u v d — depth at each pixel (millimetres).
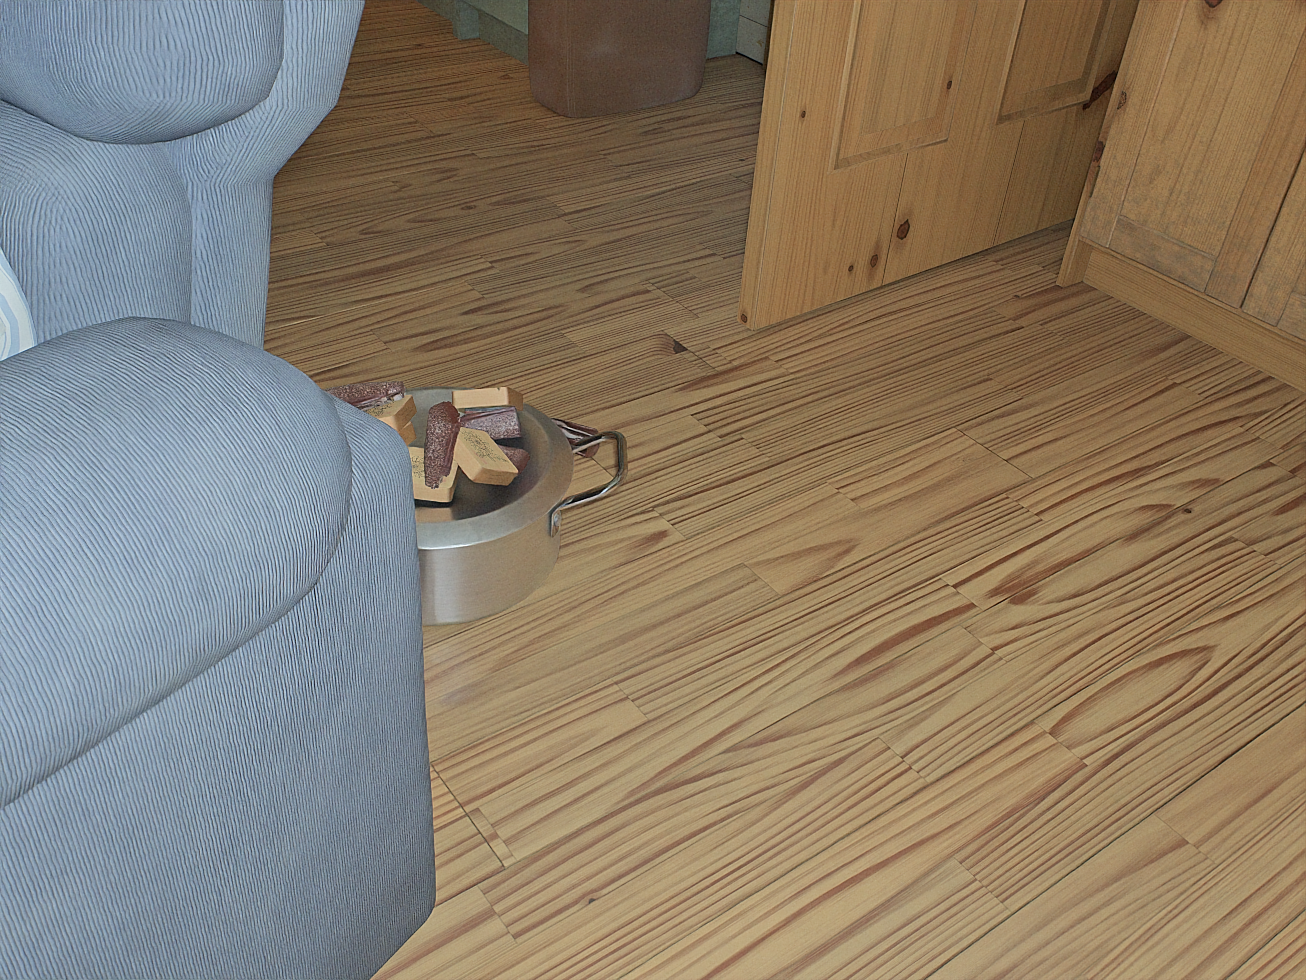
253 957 785
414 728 850
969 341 1921
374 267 1991
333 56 704
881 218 1934
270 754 717
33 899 602
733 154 2481
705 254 2108
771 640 1350
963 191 2035
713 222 2214
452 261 2026
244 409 612
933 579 1451
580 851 1113
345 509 676
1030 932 1077
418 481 1298
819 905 1084
